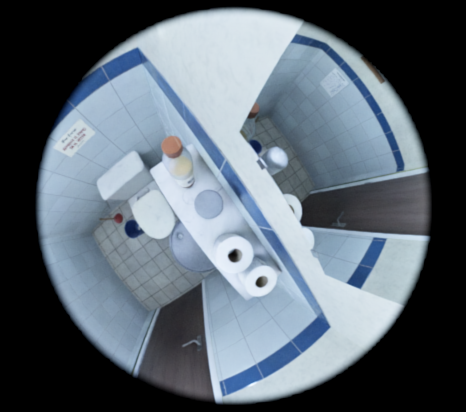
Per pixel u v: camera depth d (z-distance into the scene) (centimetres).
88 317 60.6
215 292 123.7
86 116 36.9
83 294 72.8
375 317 12.8
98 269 115.3
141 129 78.5
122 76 34.8
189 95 25.5
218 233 47.4
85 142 48.3
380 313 11.4
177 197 44.9
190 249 101.3
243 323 70.8
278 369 32.7
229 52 10.3
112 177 85.2
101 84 30.1
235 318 78.4
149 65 29.9
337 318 28.9
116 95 41.7
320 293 30.9
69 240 90.7
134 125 70.2
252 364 40.5
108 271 130.7
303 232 22.8
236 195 41.8
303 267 31.6
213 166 43.3
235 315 81.4
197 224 46.0
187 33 10.7
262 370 35.3
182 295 160.7
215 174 47.3
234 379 34.8
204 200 25.8
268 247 46.8
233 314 83.2
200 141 38.5
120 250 147.8
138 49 26.5
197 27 9.0
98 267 117.3
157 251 160.3
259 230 43.6
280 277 61.9
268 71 9.4
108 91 36.1
